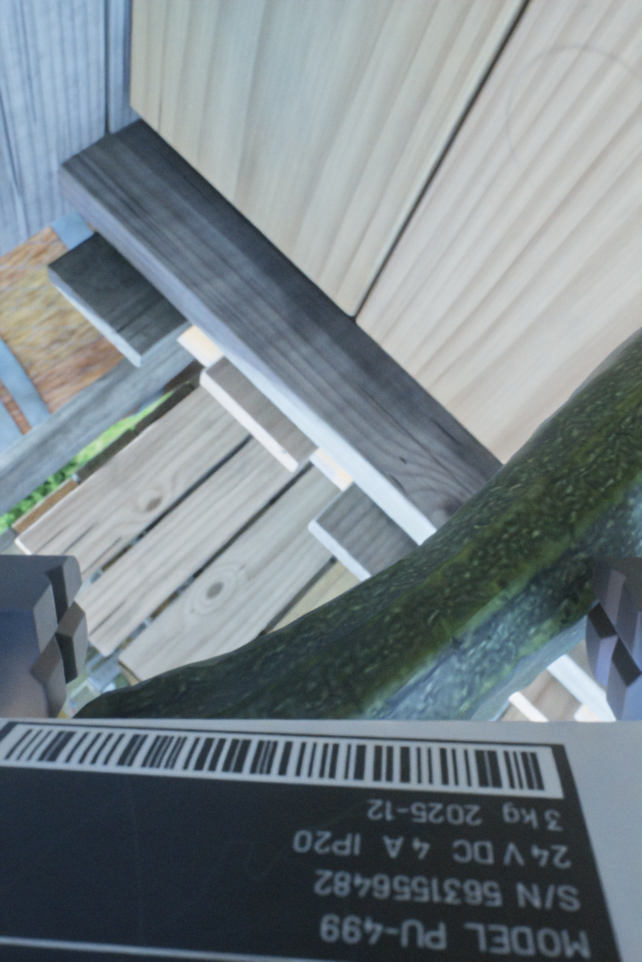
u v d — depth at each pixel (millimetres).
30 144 460
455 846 51
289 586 1307
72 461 5030
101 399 1226
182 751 59
